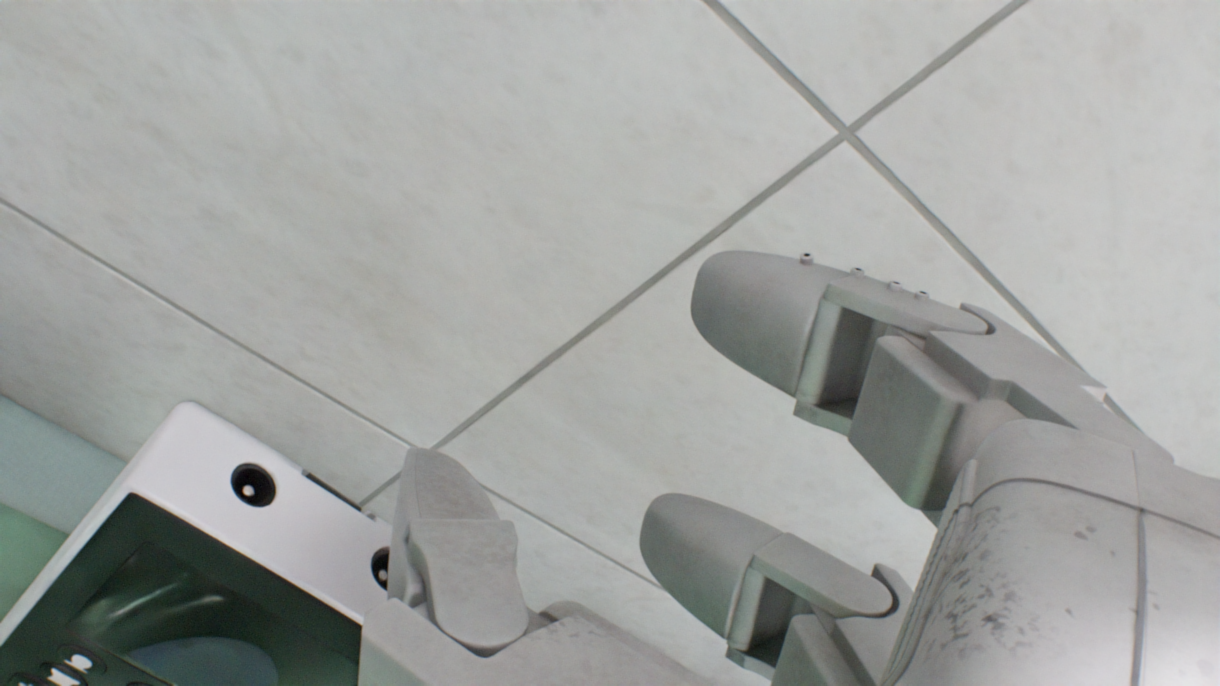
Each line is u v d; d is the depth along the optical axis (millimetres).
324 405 326
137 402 333
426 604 113
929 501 138
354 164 253
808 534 356
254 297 291
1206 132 224
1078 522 92
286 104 241
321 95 238
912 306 158
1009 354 142
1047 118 226
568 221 261
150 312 300
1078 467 101
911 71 221
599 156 245
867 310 158
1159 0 202
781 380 171
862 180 244
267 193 262
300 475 158
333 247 274
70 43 232
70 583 159
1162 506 96
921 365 141
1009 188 241
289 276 284
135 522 143
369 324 296
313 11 222
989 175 239
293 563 148
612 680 101
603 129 240
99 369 322
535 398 314
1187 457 310
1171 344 274
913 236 255
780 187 248
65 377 327
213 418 153
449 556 117
